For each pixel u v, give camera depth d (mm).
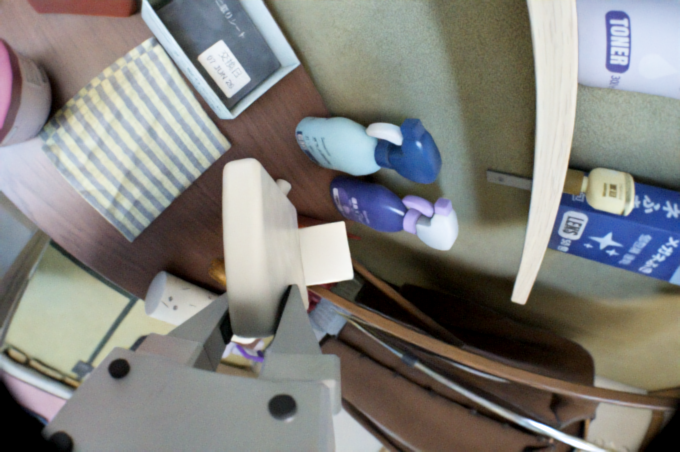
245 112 321
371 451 747
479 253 488
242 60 284
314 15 291
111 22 179
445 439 408
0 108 70
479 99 246
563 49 69
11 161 127
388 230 401
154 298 235
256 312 81
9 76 71
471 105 259
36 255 290
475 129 279
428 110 305
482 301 693
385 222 388
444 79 256
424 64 257
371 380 595
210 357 68
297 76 364
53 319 522
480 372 324
